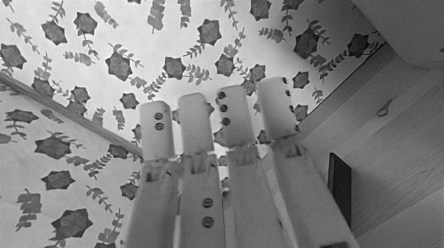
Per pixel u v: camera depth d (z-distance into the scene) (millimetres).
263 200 61
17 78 513
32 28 461
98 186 460
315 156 498
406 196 301
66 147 481
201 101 83
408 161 325
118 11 455
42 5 441
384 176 342
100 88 539
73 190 415
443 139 304
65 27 464
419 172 305
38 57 492
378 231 305
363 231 321
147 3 451
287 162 69
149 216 64
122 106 568
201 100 83
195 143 79
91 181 457
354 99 500
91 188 445
